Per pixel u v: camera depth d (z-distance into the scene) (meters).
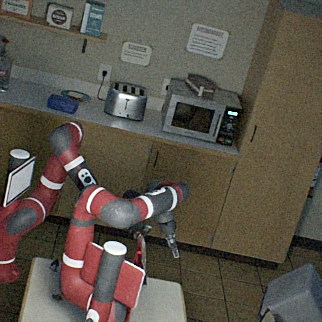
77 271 2.847
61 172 3.396
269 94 5.145
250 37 5.579
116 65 5.647
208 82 5.433
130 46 5.591
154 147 5.283
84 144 5.268
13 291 4.659
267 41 5.222
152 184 3.045
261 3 5.485
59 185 3.433
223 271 5.544
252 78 5.444
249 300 5.251
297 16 4.945
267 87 5.126
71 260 2.828
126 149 5.286
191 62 5.645
